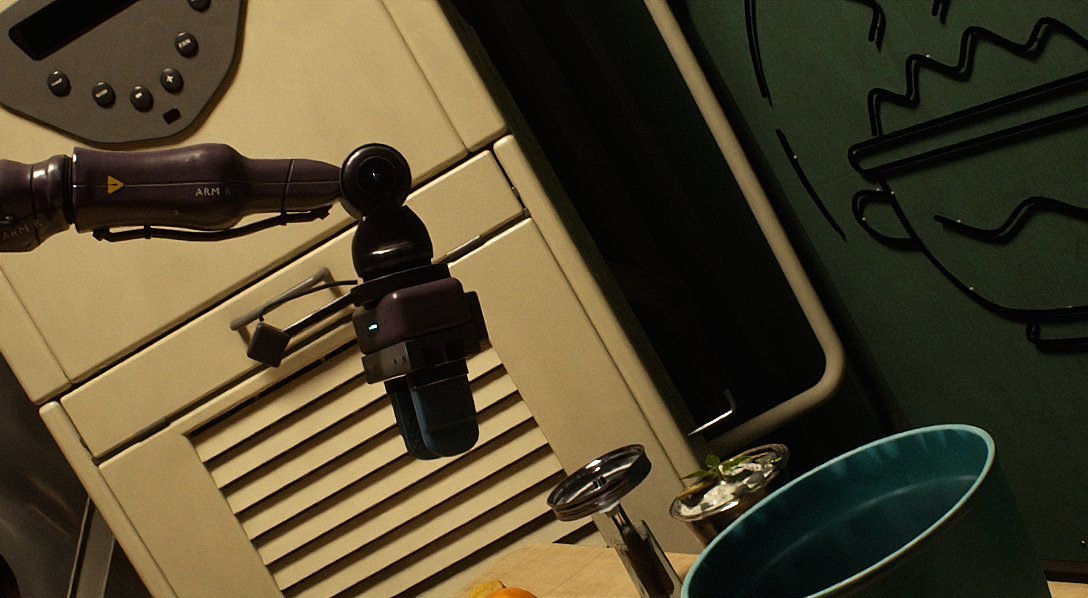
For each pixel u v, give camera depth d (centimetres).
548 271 173.4
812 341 238.6
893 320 219.4
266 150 172.1
